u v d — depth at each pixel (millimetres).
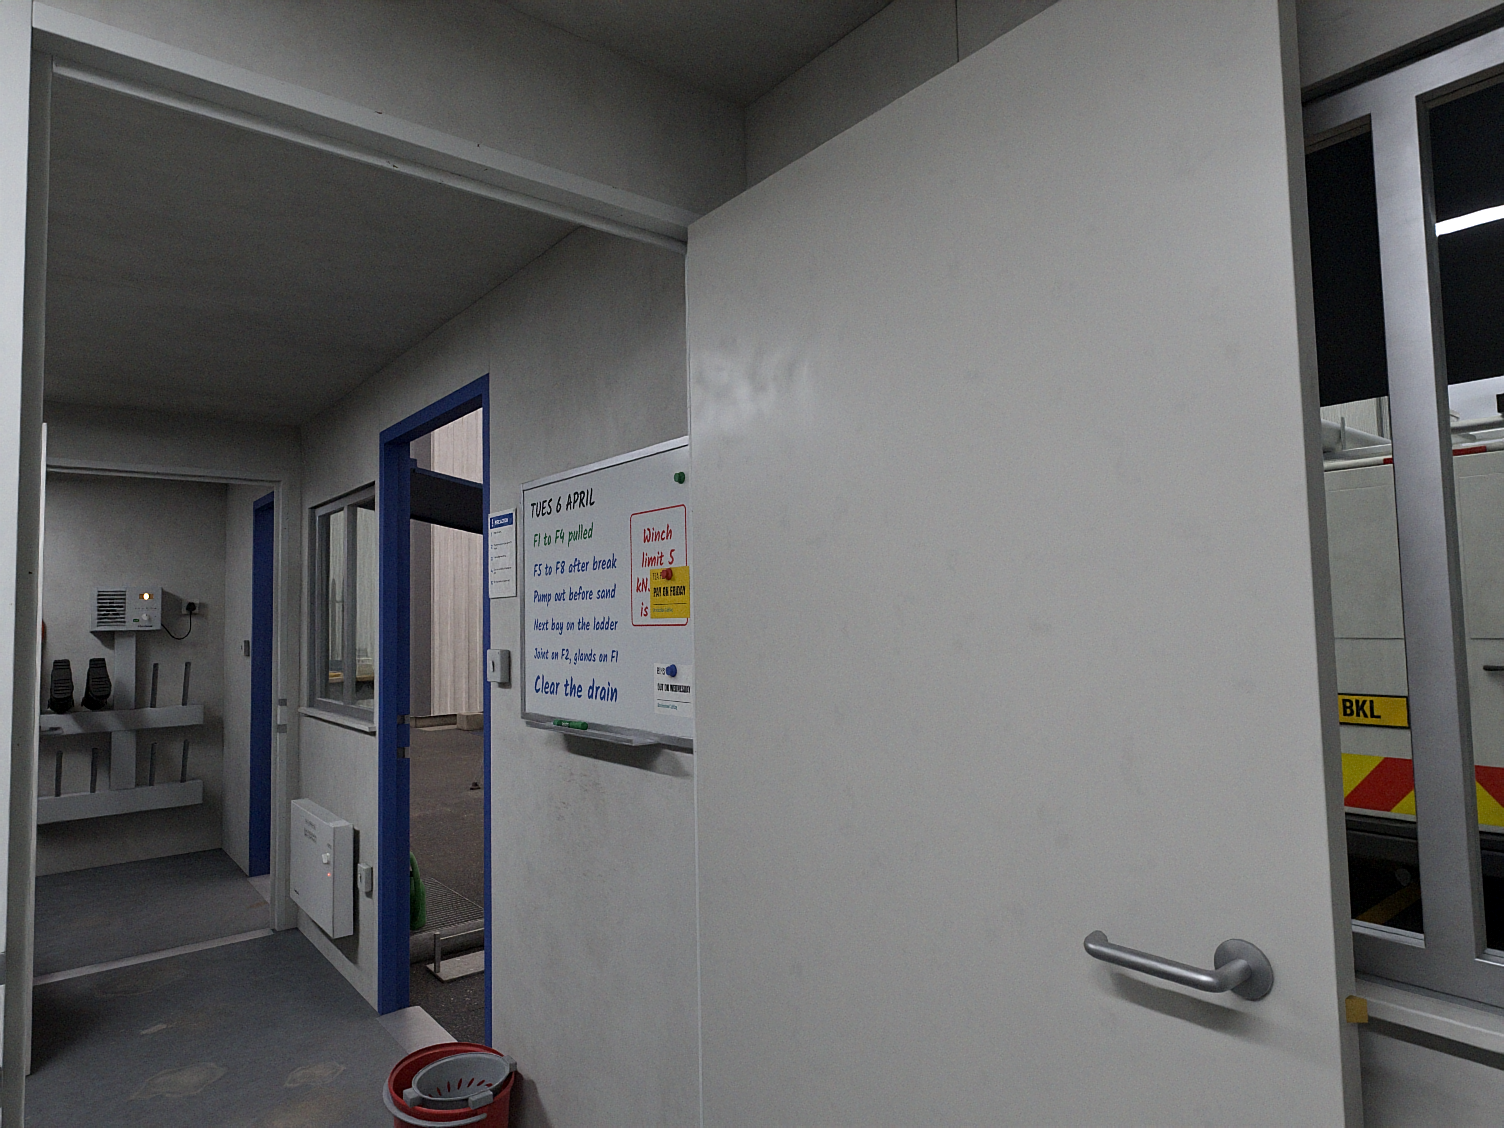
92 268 2340
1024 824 1008
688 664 1739
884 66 1396
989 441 1055
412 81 1276
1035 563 1004
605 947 1991
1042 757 992
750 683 1389
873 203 1209
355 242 2217
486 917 2490
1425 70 879
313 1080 2733
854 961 1206
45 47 1043
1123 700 921
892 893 1156
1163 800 887
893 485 1170
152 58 1077
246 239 2186
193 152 1780
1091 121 963
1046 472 996
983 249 1068
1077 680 961
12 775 997
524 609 2304
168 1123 2513
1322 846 778
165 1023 3150
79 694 5244
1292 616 801
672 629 1784
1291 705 800
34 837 2834
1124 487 925
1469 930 838
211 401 3746
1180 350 883
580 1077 2064
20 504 1015
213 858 5383
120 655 5313
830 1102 1235
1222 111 857
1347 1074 771
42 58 1053
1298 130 834
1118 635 927
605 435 2039
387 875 3207
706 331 1499
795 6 1392
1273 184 821
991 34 1241
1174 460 886
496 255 2315
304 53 1188
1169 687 885
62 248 2214
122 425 3827
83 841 5214
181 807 5523
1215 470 855
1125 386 927
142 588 5355
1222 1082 838
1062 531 979
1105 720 936
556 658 2164
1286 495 807
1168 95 898
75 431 3725
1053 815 980
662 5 1383
